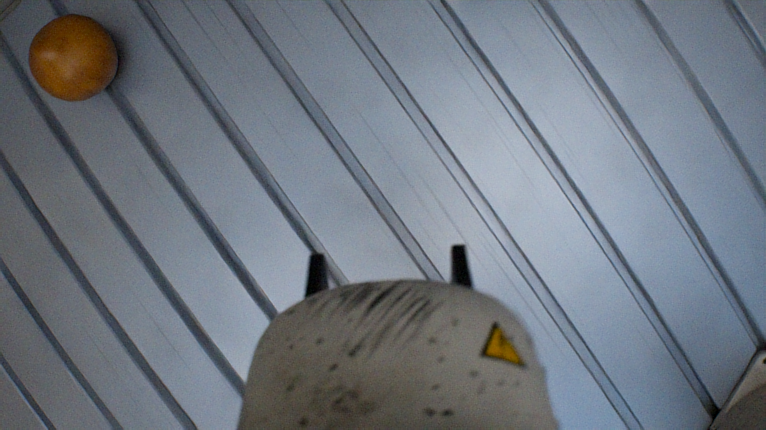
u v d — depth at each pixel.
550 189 0.373
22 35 0.388
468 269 0.148
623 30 0.359
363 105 0.376
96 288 0.403
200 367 0.404
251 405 0.112
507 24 0.364
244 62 0.379
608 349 0.382
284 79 0.379
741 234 0.367
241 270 0.406
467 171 0.376
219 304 0.397
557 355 0.384
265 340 0.126
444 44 0.368
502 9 0.363
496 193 0.376
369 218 0.384
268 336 0.126
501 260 0.380
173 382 0.407
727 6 0.363
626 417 0.398
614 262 0.387
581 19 0.360
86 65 0.344
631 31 0.359
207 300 0.398
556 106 0.367
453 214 0.379
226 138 0.385
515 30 0.364
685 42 0.357
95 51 0.346
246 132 0.383
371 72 0.373
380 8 0.369
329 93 0.377
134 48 0.383
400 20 0.369
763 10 0.350
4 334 0.414
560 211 0.374
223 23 0.377
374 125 0.377
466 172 0.377
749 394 0.368
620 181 0.369
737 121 0.360
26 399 0.420
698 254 0.371
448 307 0.119
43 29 0.339
